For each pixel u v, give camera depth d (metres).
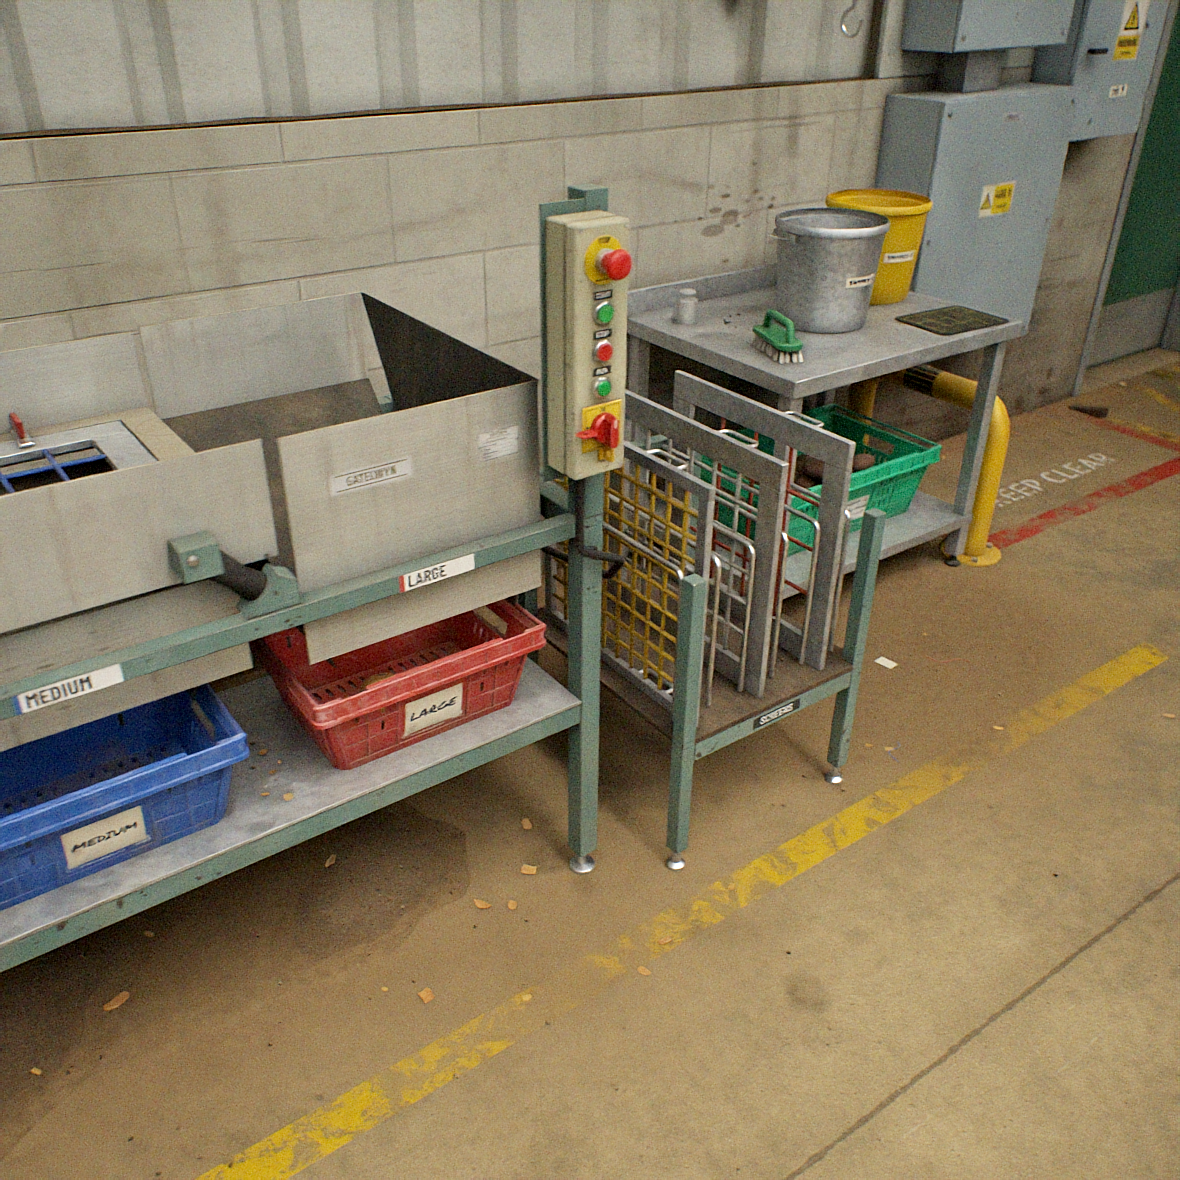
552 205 1.410
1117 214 3.959
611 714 2.468
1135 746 2.386
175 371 1.833
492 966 1.848
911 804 2.212
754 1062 1.693
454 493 1.555
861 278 2.586
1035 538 3.246
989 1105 1.635
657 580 2.179
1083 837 2.136
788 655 2.142
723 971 1.844
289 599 1.430
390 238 2.362
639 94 2.618
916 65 3.076
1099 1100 1.645
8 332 2.003
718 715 1.969
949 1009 1.783
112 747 1.672
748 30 2.798
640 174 2.676
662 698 1.983
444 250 2.449
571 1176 1.534
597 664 1.821
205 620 1.451
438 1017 1.759
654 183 2.712
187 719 1.669
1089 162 3.740
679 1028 1.745
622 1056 1.700
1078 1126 1.608
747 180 2.884
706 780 2.271
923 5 2.918
